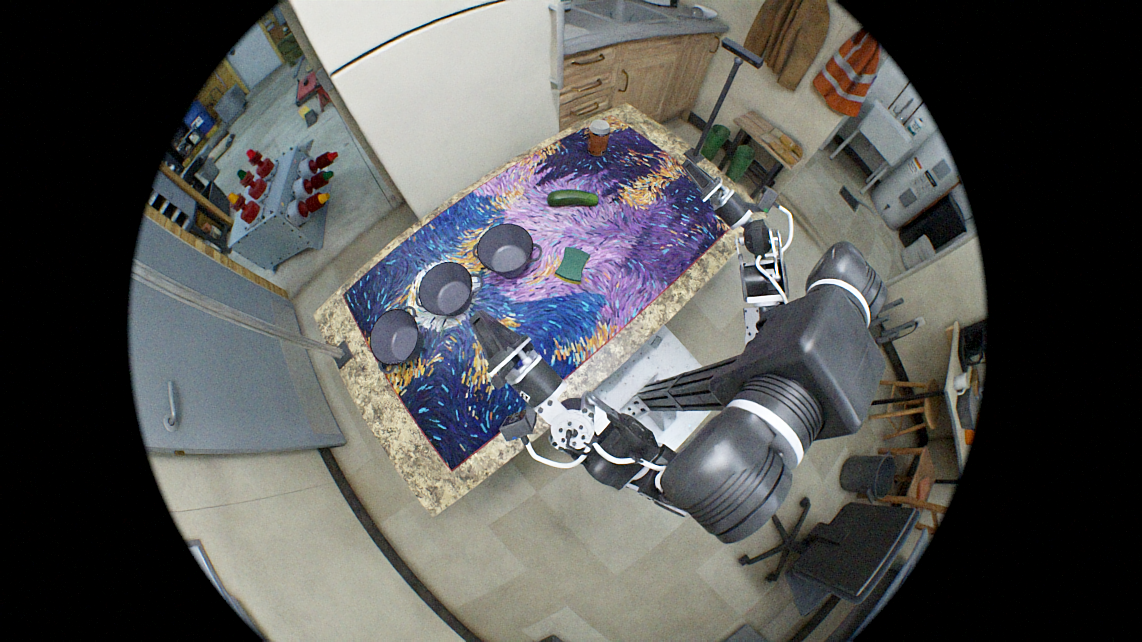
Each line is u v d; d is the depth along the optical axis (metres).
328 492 1.072
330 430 1.234
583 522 1.243
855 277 0.247
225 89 2.303
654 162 0.906
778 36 0.838
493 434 0.689
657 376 0.914
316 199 1.305
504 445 0.684
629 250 0.813
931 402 0.846
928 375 1.068
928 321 0.976
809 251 1.629
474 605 1.102
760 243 0.461
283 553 0.590
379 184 1.753
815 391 0.204
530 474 1.305
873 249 1.672
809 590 0.690
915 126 0.959
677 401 0.606
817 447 1.295
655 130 0.955
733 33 1.057
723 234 0.834
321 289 1.550
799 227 1.678
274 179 1.236
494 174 0.888
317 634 0.423
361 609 0.689
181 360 0.494
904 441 1.238
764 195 0.416
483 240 0.744
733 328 1.484
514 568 1.174
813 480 1.242
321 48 0.332
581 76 1.052
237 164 2.055
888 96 1.088
